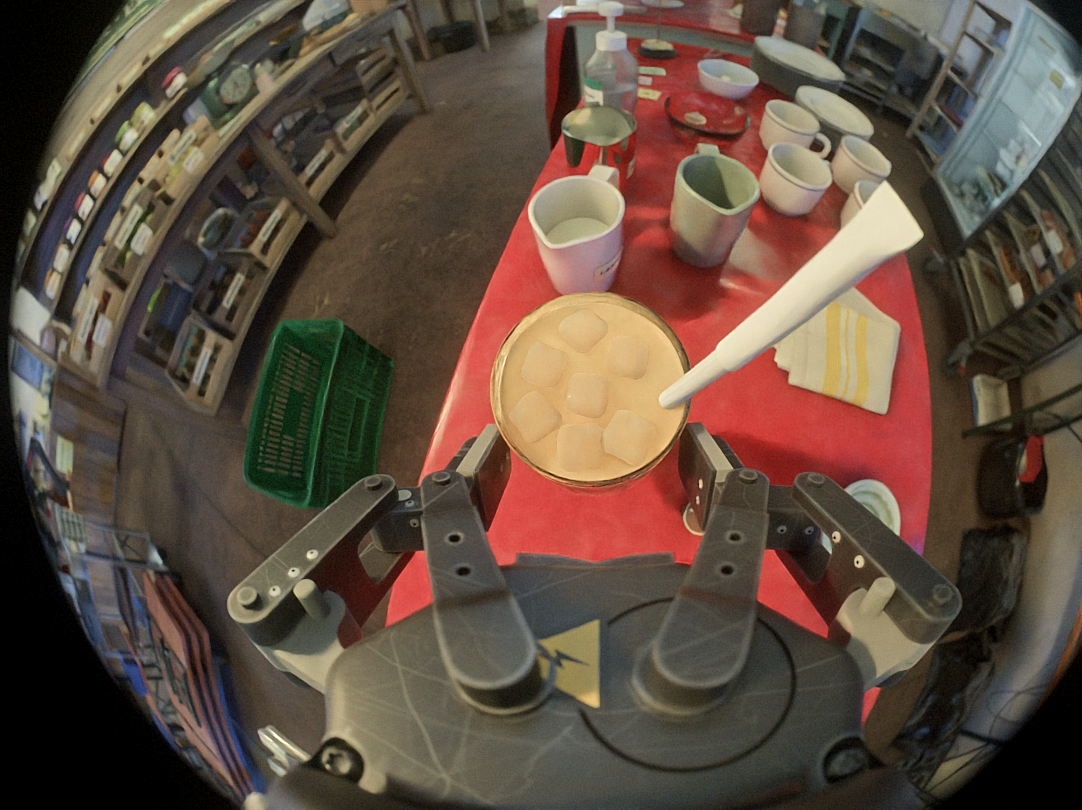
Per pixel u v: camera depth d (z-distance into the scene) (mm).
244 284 1055
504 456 121
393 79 1490
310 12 1835
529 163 1501
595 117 335
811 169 346
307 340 1010
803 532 73
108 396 896
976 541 650
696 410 289
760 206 375
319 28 961
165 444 1024
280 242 1161
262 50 898
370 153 1695
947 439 899
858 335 286
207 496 930
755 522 59
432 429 1051
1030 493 565
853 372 270
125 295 418
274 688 580
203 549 818
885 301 319
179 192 562
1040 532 473
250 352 1211
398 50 1350
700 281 336
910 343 297
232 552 839
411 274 1290
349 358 904
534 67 1966
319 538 55
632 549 249
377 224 1426
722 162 285
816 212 371
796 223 364
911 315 311
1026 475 553
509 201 1406
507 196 1419
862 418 273
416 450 1026
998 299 789
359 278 1308
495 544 254
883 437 263
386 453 1024
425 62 2265
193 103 607
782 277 335
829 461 262
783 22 634
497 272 352
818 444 269
